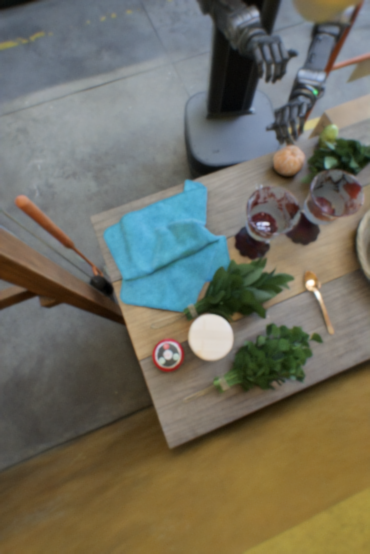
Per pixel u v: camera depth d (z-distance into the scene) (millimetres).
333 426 398
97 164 1627
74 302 637
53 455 1061
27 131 1687
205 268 615
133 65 1824
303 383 512
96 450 851
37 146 1659
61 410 1282
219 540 271
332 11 59
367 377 527
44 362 1338
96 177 1604
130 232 633
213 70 1190
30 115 1718
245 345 555
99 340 1365
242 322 599
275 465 360
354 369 603
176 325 598
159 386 565
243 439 482
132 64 1826
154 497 409
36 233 1513
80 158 1637
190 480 415
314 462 332
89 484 579
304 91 669
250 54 638
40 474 845
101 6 1965
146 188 1585
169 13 1948
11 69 1814
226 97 1313
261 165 702
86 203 1560
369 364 595
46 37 1888
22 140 1670
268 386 516
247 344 556
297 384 566
